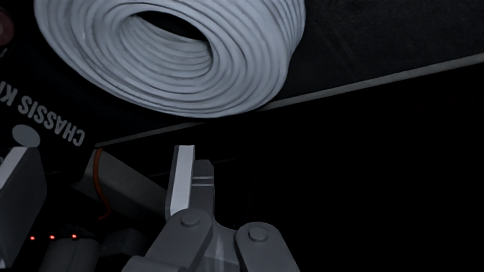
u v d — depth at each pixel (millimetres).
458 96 1545
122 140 584
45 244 1159
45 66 466
